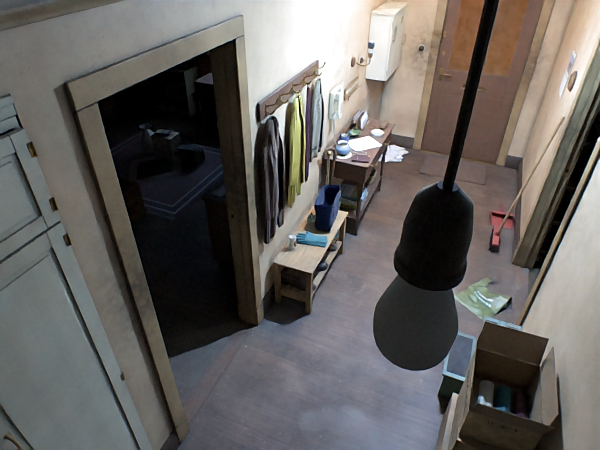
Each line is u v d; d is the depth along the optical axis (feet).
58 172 4.428
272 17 7.790
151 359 6.810
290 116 9.631
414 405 9.038
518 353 6.830
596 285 5.818
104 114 19.177
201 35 5.947
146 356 6.688
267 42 7.845
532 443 6.057
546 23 14.139
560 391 6.123
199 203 14.996
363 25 13.098
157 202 14.995
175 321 10.793
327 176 12.429
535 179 12.738
